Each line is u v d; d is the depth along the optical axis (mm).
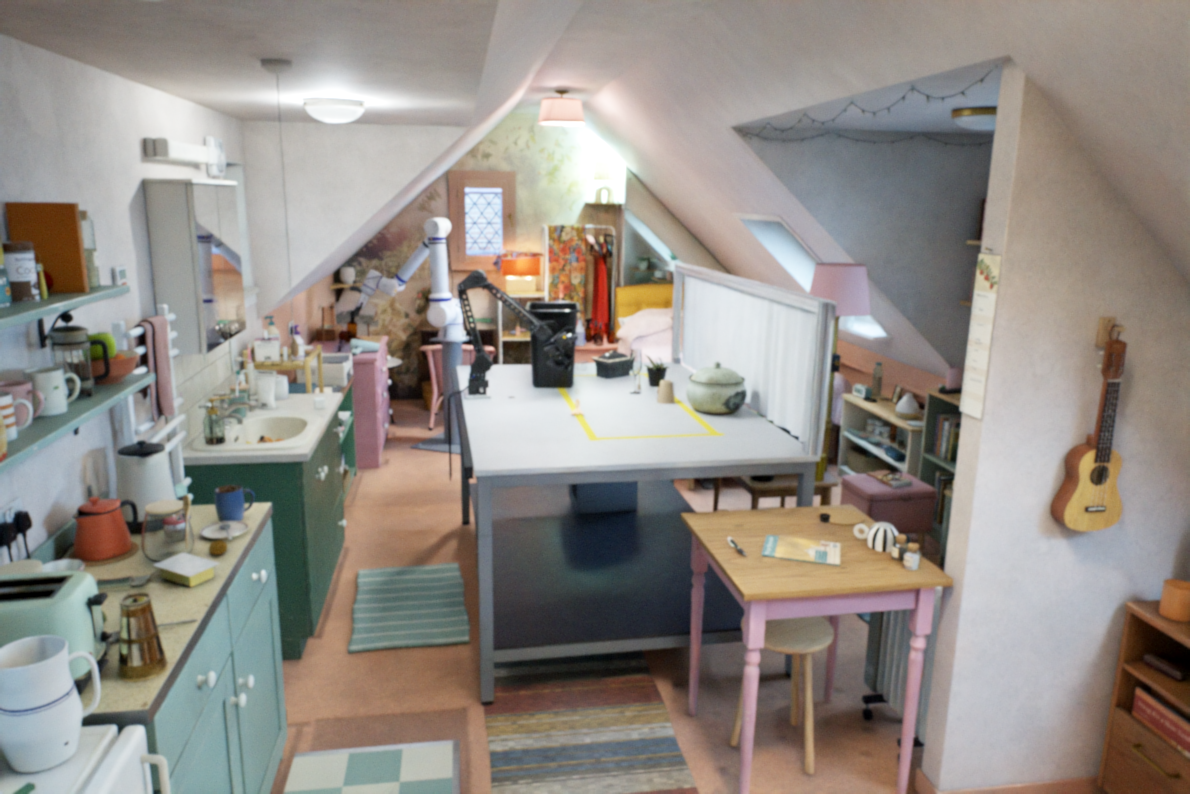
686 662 3494
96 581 2104
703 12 3400
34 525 2182
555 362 4037
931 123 4030
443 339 6275
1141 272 2349
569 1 2798
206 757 1981
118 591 2073
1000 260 2279
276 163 4495
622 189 7577
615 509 4503
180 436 3037
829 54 2894
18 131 2144
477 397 3989
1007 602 2525
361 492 5443
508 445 3253
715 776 2805
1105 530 2521
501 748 2925
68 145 2421
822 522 2888
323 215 4589
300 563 3381
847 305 4295
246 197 4477
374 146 4550
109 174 2705
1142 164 2110
